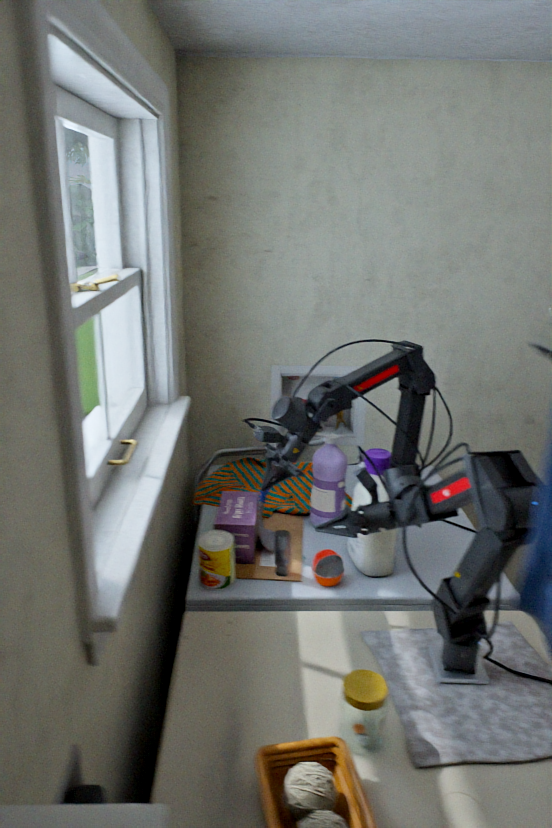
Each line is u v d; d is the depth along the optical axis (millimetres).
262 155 1700
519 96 1669
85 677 783
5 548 528
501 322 1868
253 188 1727
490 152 1713
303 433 1430
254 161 1705
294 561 1416
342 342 1875
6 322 526
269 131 1681
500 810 853
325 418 1427
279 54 1622
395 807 855
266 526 1565
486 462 933
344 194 1738
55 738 665
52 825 428
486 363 1908
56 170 606
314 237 1774
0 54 510
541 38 1428
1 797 523
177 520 1713
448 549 1482
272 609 1303
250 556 1394
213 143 1687
